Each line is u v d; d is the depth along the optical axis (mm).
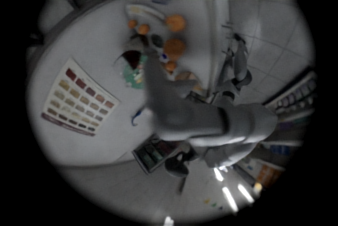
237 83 278
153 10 149
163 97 78
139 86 493
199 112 73
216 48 146
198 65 239
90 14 106
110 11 175
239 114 53
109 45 269
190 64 266
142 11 161
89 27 138
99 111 300
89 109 238
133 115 556
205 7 83
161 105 70
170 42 184
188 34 171
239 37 457
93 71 240
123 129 500
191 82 153
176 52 188
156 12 154
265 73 382
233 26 442
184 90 144
